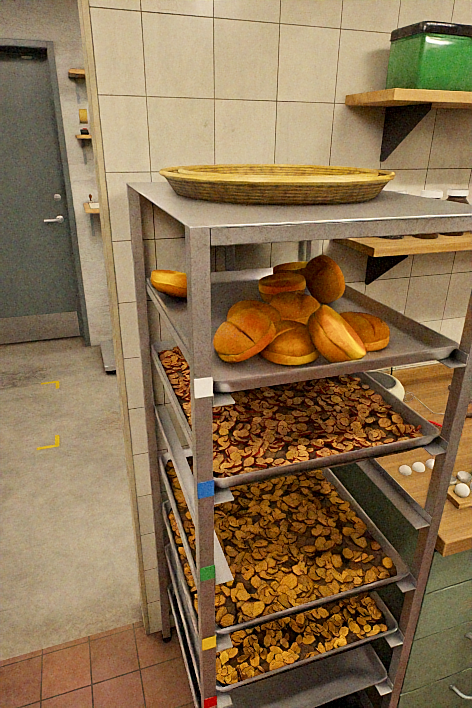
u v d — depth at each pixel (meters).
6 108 3.360
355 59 1.145
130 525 2.160
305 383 1.057
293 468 0.777
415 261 1.431
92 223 3.629
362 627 1.084
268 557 1.041
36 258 3.804
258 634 1.064
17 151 3.481
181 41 1.015
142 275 1.136
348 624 1.086
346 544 1.085
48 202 3.676
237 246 1.234
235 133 1.123
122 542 2.070
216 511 1.170
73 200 3.530
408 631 1.051
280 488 1.247
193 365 0.624
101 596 1.826
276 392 1.015
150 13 0.979
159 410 1.298
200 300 0.590
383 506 1.177
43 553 2.011
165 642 1.661
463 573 1.084
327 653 1.010
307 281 1.048
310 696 1.117
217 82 1.069
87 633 1.689
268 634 1.057
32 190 3.610
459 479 1.127
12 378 3.453
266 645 1.039
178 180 0.777
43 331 4.044
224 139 1.121
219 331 0.776
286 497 1.210
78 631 1.696
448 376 1.636
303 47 1.098
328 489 1.245
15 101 3.361
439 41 1.026
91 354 3.846
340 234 0.619
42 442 2.737
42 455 2.626
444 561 1.040
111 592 1.842
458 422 0.833
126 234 1.134
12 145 3.457
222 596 0.954
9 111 3.373
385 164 1.277
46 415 3.002
